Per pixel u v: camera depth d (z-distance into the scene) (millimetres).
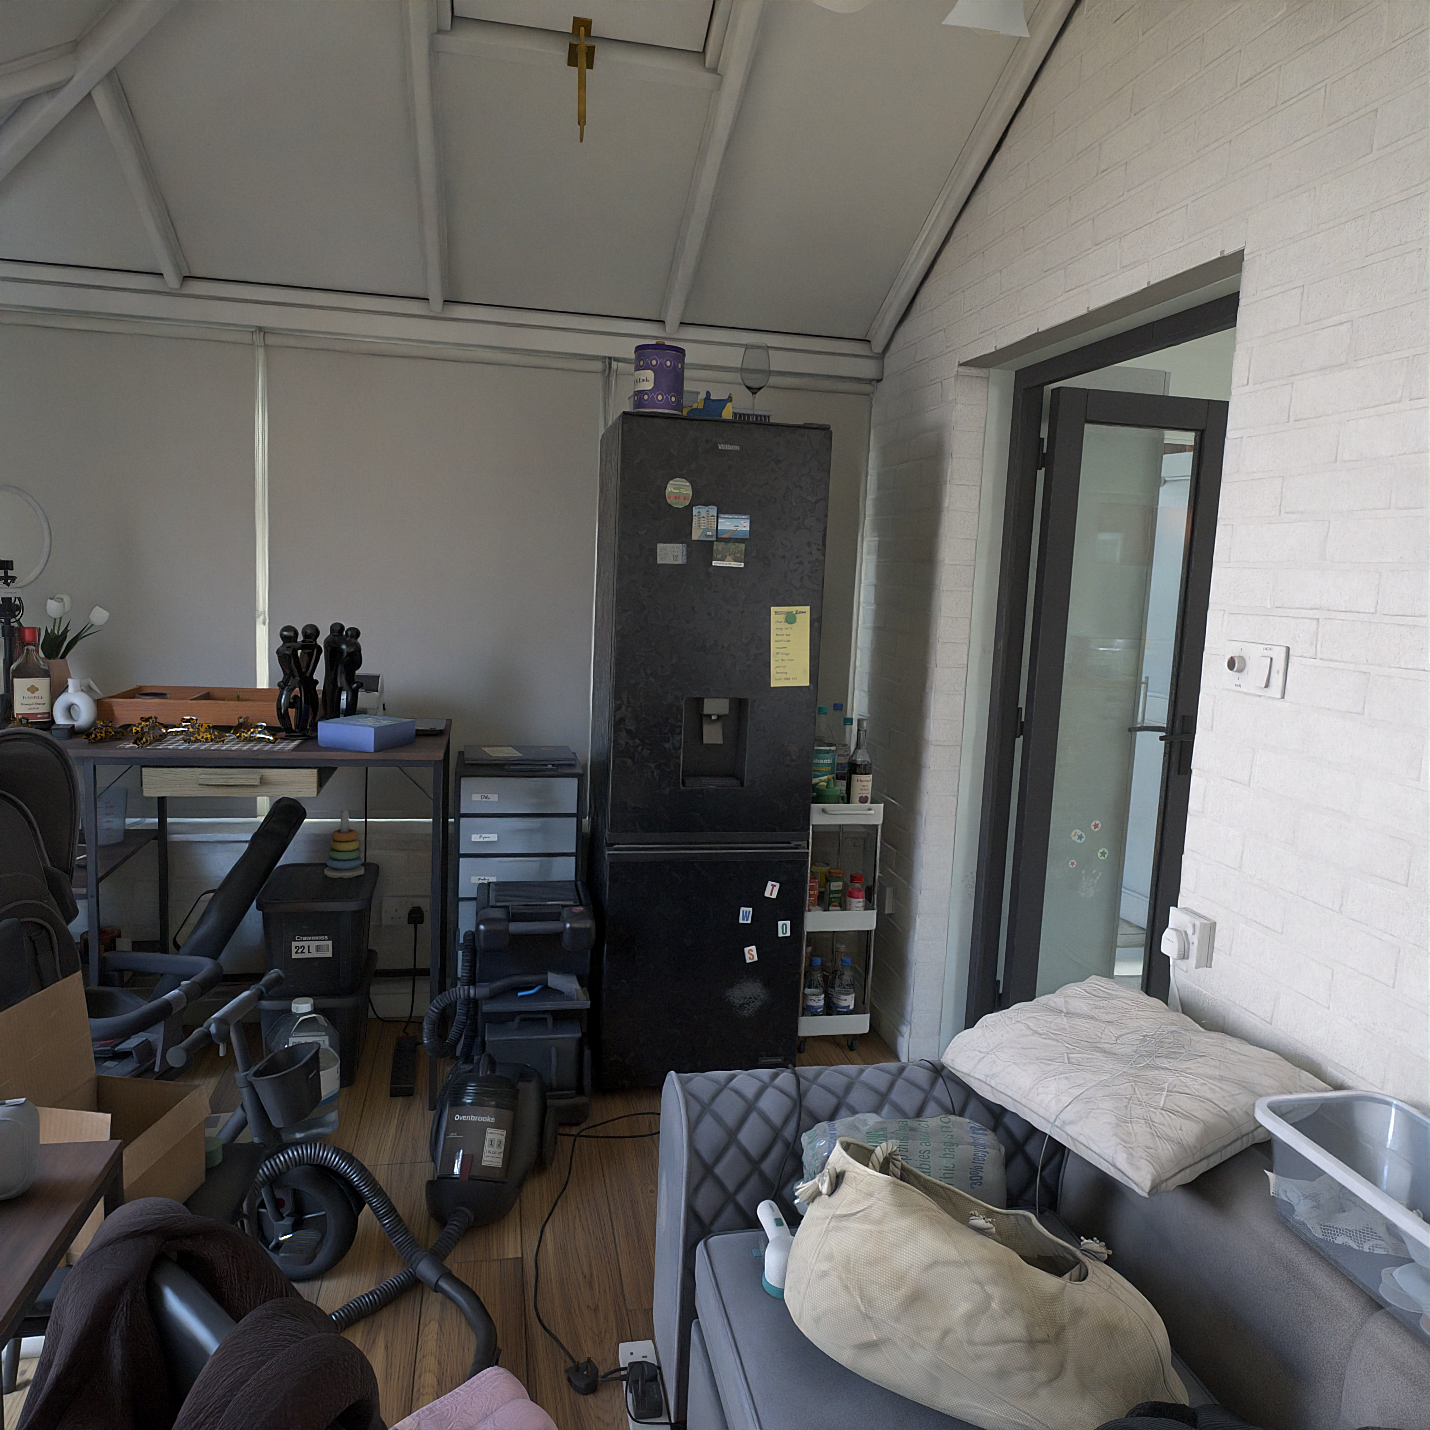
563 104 2667
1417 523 1513
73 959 2299
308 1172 2147
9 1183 1295
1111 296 2281
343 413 3318
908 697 3344
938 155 2874
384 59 2526
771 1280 1577
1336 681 1652
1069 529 3066
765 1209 1683
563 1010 2888
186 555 3280
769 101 2687
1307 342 1725
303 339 3235
